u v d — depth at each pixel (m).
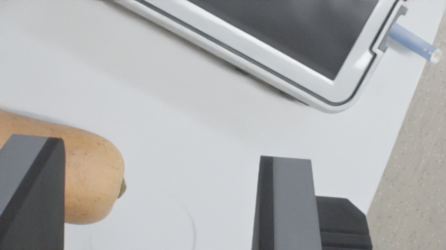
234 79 0.531
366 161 0.569
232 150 0.541
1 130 0.455
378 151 0.569
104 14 0.500
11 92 0.495
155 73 0.516
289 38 0.507
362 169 0.569
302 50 0.511
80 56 0.501
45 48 0.494
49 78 0.499
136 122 0.520
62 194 0.133
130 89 0.514
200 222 0.546
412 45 0.536
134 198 0.530
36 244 0.117
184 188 0.538
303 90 0.518
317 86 0.518
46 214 0.123
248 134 0.542
